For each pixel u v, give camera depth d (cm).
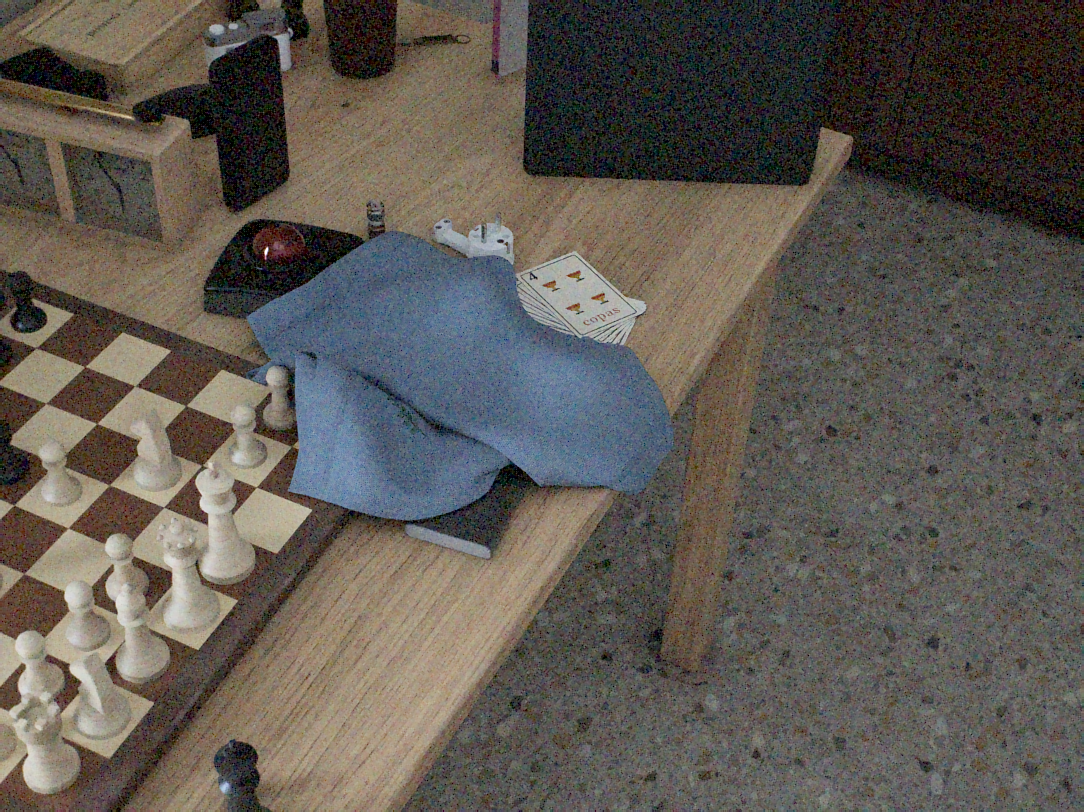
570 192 138.7
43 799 90.5
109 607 100.8
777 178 140.3
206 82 149.3
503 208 136.6
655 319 126.5
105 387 115.7
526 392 115.0
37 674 94.6
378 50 149.0
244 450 109.9
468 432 112.6
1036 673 196.2
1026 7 239.5
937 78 253.4
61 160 126.9
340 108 147.0
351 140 143.2
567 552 108.4
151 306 125.1
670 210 137.4
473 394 116.3
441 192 137.9
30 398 114.5
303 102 147.5
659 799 180.7
